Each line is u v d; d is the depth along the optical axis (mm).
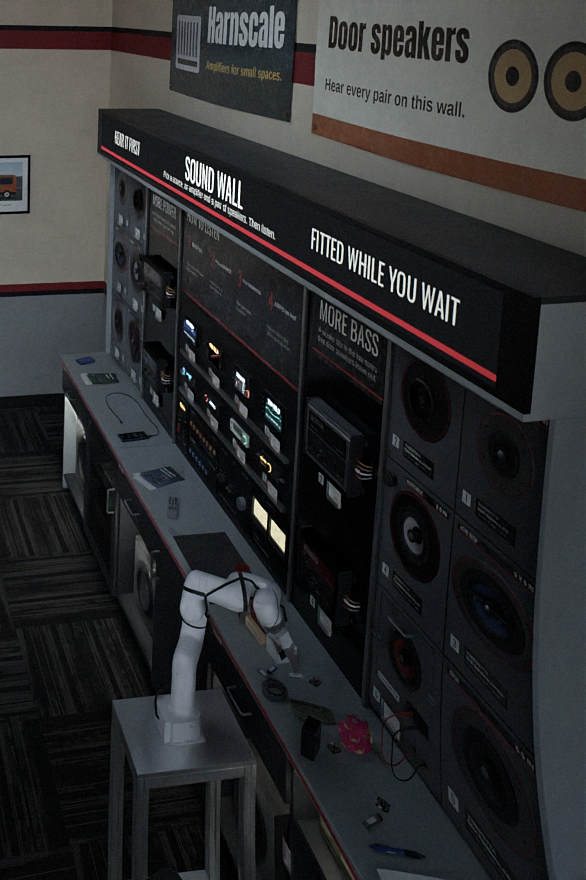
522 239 2624
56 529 5551
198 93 5190
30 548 5350
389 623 2851
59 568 5165
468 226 2773
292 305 3485
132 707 3092
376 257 2715
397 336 2614
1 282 7047
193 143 4354
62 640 4571
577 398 2140
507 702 2356
